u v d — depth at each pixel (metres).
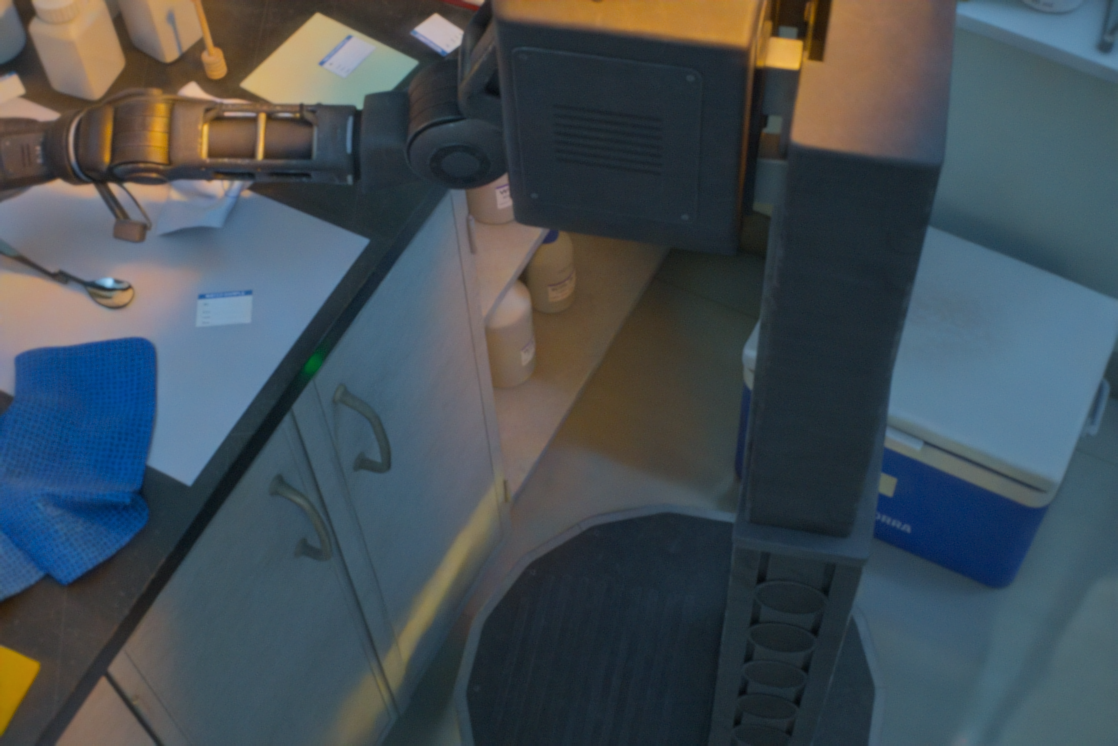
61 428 1.308
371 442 1.606
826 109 0.871
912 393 1.988
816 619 1.333
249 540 1.431
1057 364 2.002
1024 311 2.050
